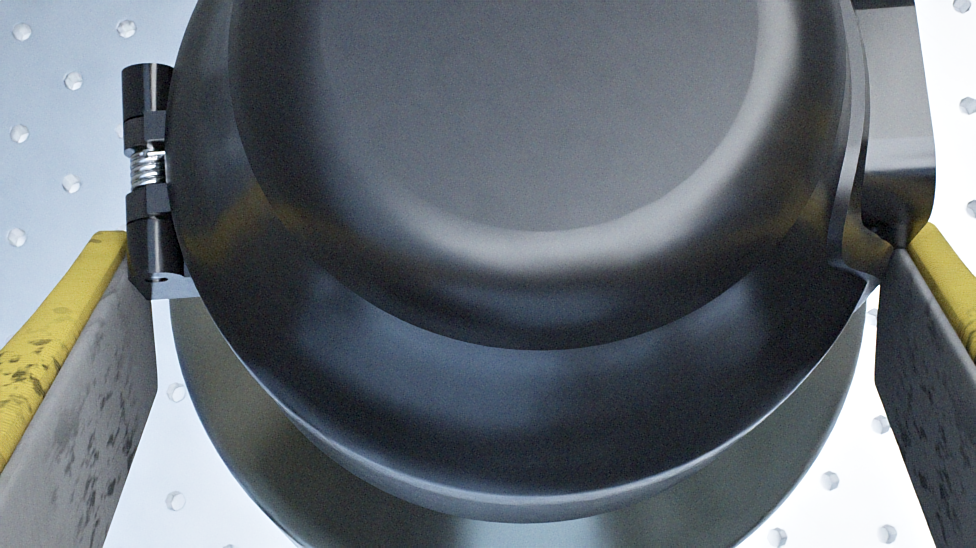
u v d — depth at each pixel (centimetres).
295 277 13.5
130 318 15.4
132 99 15.6
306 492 18.4
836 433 61.7
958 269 14.8
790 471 18.8
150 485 61.3
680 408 14.1
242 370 18.4
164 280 15.5
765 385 14.4
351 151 12.7
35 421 12.6
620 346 13.0
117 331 14.9
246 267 14.2
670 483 16.6
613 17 12.9
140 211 15.3
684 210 12.6
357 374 13.9
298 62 12.8
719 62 12.8
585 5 12.9
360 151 12.7
